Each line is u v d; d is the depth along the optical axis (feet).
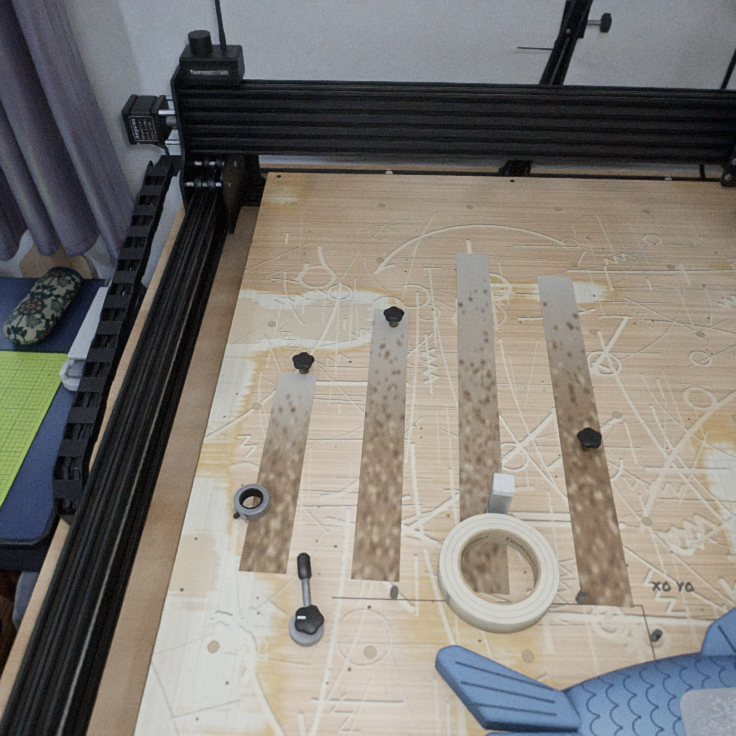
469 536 2.215
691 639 2.063
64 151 4.481
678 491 2.427
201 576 2.199
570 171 4.260
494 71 4.310
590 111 3.140
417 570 2.218
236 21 4.130
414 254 3.362
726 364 2.858
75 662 1.835
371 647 2.046
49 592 1.922
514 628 2.047
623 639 2.063
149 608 2.320
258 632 2.075
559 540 2.293
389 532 2.311
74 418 2.396
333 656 2.027
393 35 4.166
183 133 3.233
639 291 3.179
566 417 2.657
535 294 3.160
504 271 3.274
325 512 2.364
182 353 2.871
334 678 1.983
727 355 2.894
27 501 3.790
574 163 4.767
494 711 1.822
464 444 2.566
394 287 3.189
